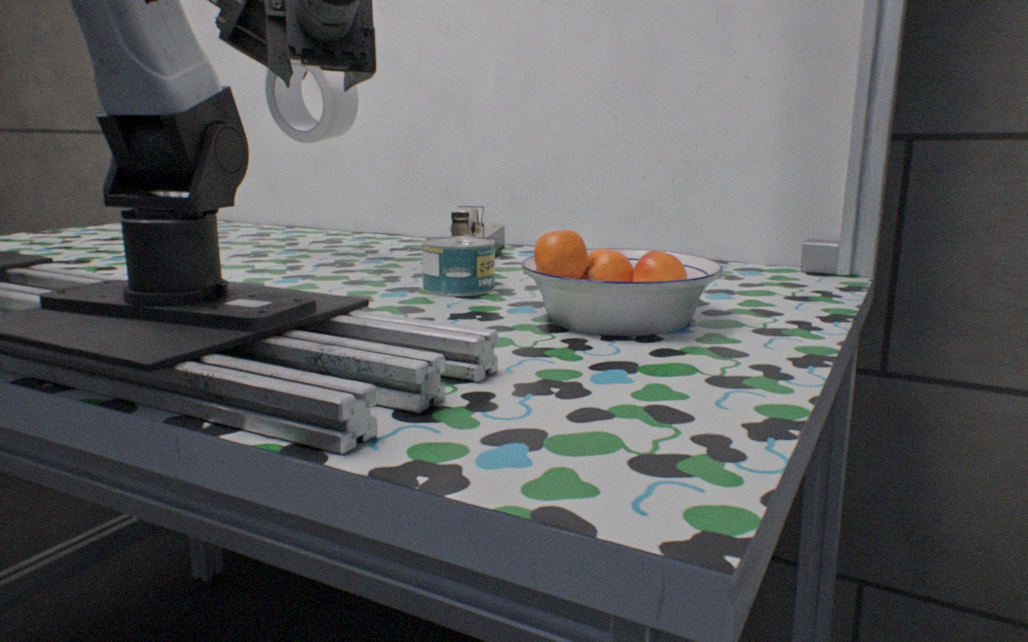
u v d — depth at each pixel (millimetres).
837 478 938
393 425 445
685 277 673
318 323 578
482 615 374
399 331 542
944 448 1006
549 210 1123
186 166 530
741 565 306
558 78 1076
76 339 489
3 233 1987
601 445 416
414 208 1235
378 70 1225
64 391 504
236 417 437
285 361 513
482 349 519
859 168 873
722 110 980
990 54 904
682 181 1023
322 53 809
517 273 922
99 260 1005
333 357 485
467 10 1128
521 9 1085
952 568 1030
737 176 984
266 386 421
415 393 462
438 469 387
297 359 500
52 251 1075
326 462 395
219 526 460
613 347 606
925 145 952
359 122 1255
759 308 739
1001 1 890
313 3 719
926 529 1036
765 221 972
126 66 503
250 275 906
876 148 861
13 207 1943
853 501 1075
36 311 564
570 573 332
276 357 510
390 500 375
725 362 567
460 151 1183
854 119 866
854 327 715
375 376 472
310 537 438
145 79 504
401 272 928
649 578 314
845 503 1081
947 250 961
